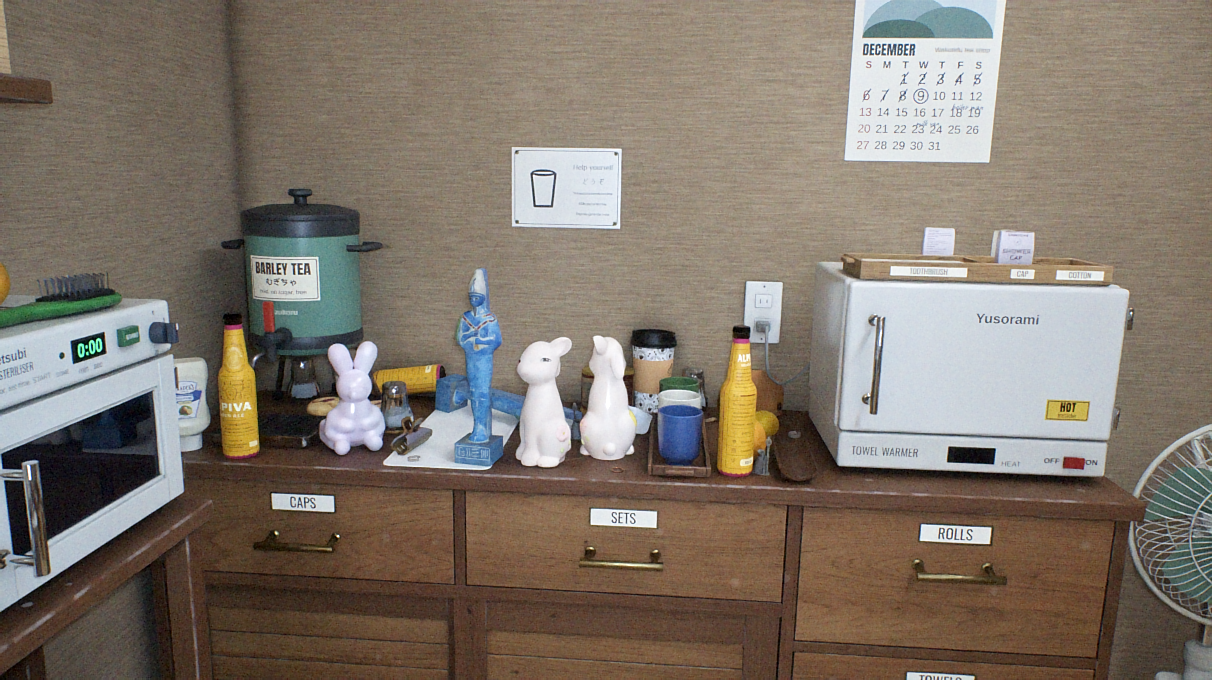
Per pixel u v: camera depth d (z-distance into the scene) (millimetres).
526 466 1339
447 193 1675
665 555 1314
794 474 1292
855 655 1321
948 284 1260
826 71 1573
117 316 922
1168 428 1646
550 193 1657
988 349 1267
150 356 985
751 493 1271
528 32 1604
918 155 1587
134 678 1412
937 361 1277
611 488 1288
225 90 1639
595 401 1368
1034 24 1529
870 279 1293
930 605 1294
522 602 1356
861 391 1295
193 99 1530
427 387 1700
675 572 1318
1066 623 1281
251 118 1678
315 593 1406
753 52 1578
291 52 1648
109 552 926
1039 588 1275
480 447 1326
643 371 1625
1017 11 1527
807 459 1337
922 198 1602
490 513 1325
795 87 1583
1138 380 1633
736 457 1299
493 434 1491
